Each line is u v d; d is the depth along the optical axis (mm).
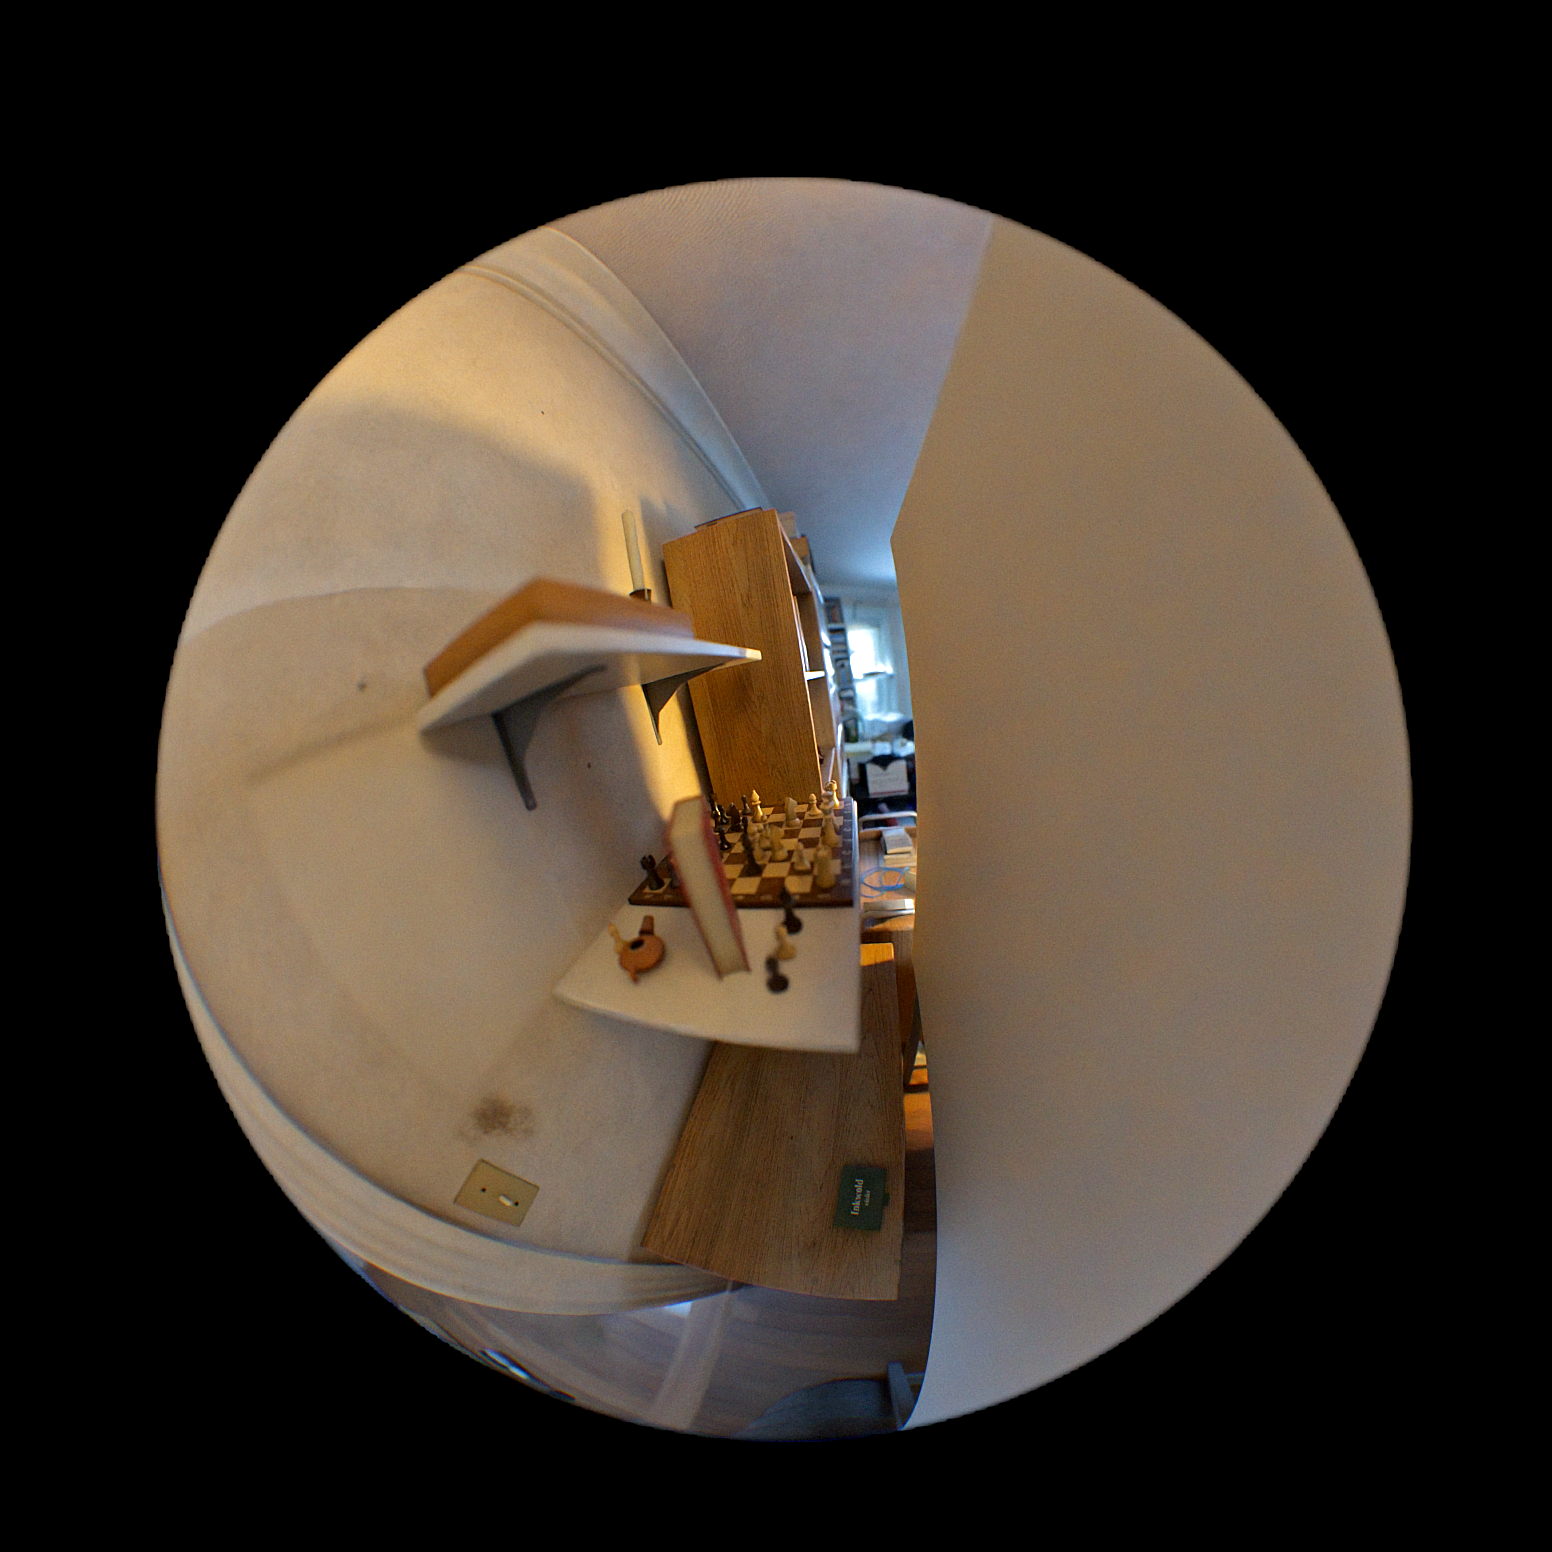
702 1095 560
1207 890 57
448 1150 130
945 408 137
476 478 195
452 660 185
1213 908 53
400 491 113
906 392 601
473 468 184
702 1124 497
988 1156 190
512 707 297
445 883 232
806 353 445
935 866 529
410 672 193
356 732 146
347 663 126
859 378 552
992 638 214
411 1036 154
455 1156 132
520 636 154
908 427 806
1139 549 60
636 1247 263
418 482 127
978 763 294
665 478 639
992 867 276
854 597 3751
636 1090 433
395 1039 138
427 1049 164
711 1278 354
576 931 401
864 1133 446
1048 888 175
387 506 108
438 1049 176
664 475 633
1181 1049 52
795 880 476
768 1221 312
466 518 206
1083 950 132
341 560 87
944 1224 234
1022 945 209
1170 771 75
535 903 343
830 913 416
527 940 321
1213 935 52
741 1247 268
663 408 547
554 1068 303
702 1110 527
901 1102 487
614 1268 189
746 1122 498
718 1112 522
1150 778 86
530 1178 195
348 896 132
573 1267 141
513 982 287
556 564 365
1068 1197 72
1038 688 166
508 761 320
